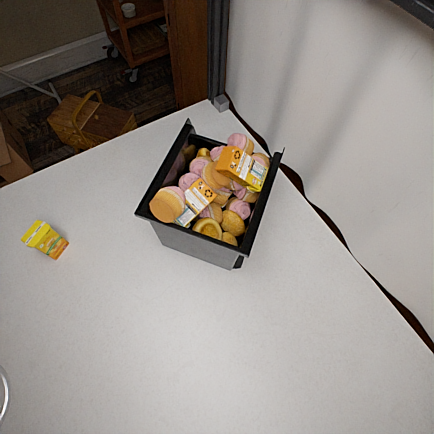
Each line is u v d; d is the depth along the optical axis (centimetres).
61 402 57.3
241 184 61.5
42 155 192.5
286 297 68.0
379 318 66.2
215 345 62.9
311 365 61.5
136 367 60.5
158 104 216.2
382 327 65.4
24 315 64.5
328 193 72.3
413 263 57.6
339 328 65.1
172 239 63.7
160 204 51.5
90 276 69.0
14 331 63.0
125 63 236.5
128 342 62.7
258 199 58.4
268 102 77.7
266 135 86.9
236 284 69.1
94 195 79.0
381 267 66.4
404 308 93.2
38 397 57.6
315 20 51.3
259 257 72.2
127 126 162.6
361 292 68.9
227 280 69.4
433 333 63.2
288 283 69.5
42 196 78.4
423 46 38.3
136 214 55.0
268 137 86.0
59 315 64.8
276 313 66.3
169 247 71.0
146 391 58.6
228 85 94.5
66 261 70.4
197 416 56.9
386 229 59.1
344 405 58.3
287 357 62.1
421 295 60.9
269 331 64.5
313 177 74.1
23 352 61.2
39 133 201.0
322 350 62.9
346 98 55.1
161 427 55.9
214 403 58.0
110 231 74.3
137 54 213.1
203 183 57.8
